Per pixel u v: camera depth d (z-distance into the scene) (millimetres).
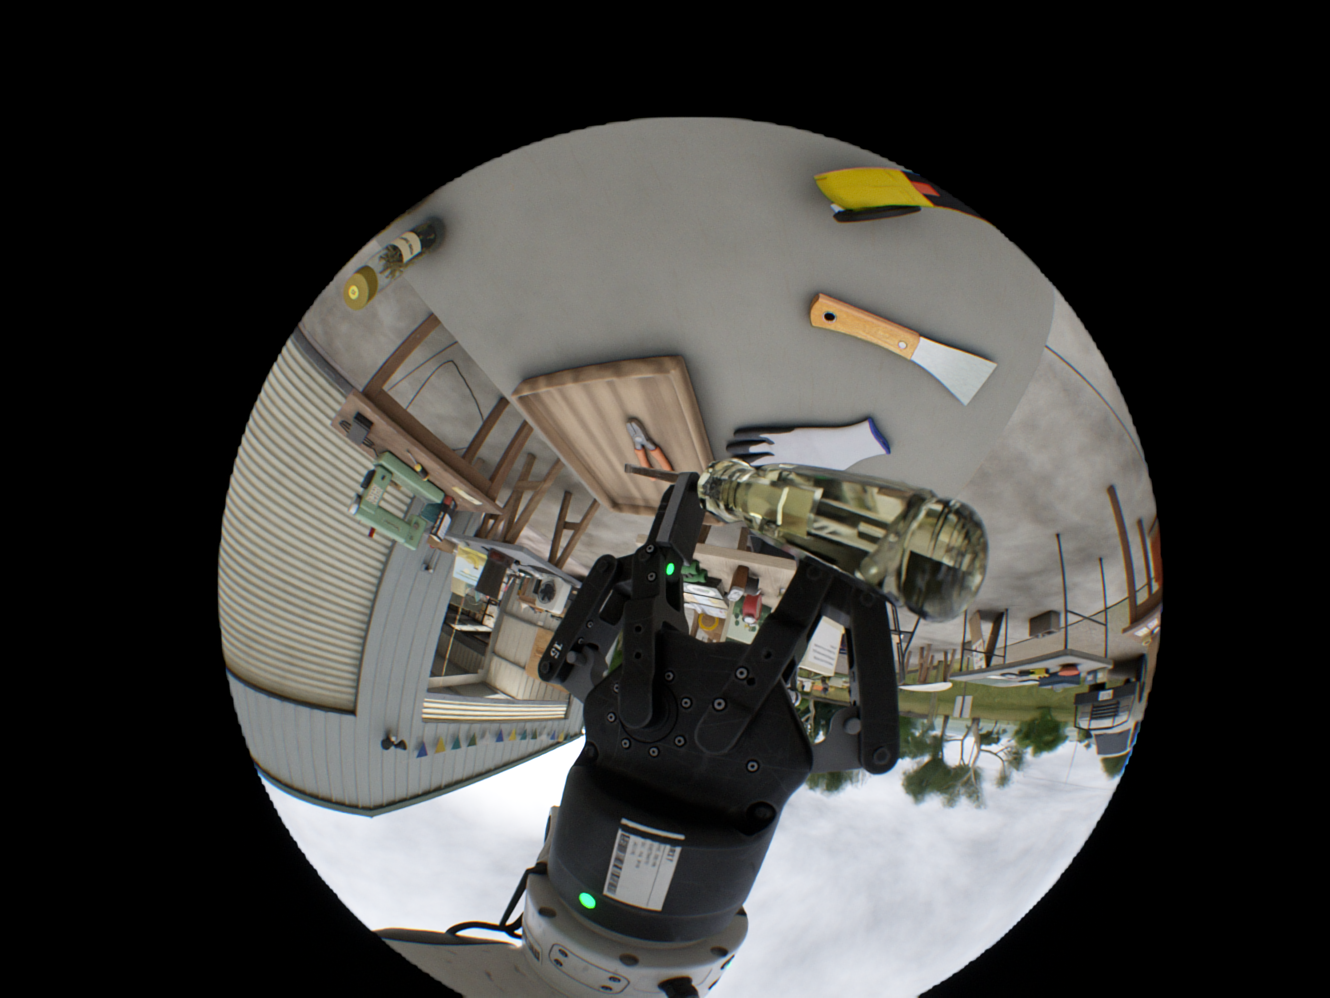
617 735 104
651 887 59
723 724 87
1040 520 1022
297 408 715
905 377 254
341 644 1691
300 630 1220
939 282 126
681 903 58
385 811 1759
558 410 476
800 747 85
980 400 221
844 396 320
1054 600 1548
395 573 2201
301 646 1218
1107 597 979
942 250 89
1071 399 375
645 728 99
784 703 93
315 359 634
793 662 114
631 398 423
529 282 228
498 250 170
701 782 89
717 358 325
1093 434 376
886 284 160
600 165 78
